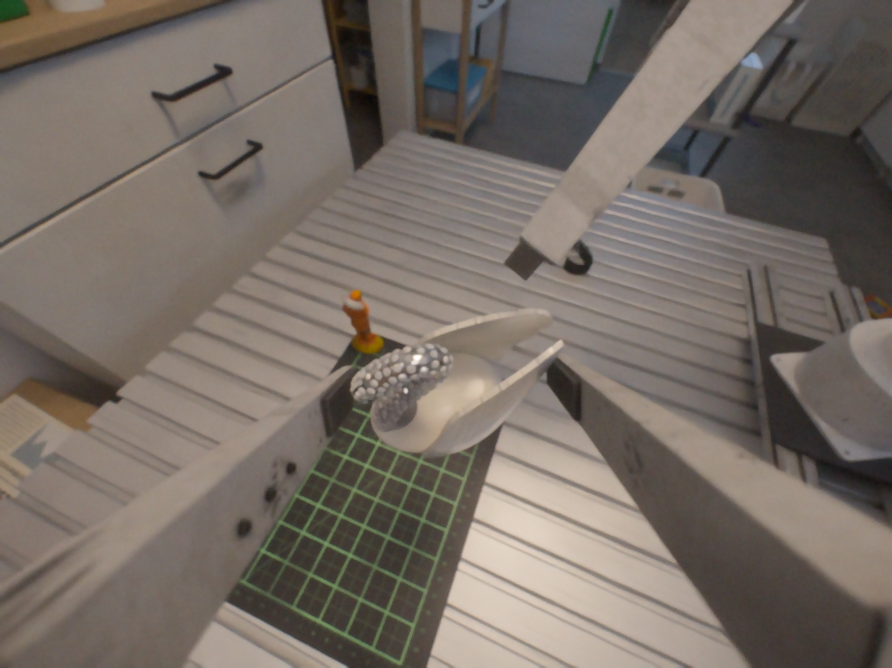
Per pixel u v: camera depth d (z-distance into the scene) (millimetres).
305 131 832
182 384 411
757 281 525
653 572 329
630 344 490
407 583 311
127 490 344
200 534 53
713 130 1585
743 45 83
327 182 968
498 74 2221
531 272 149
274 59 696
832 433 375
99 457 360
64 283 496
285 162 805
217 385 412
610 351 472
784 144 2516
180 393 417
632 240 611
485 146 2262
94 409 676
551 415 427
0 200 415
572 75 2896
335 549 323
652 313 525
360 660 281
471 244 581
